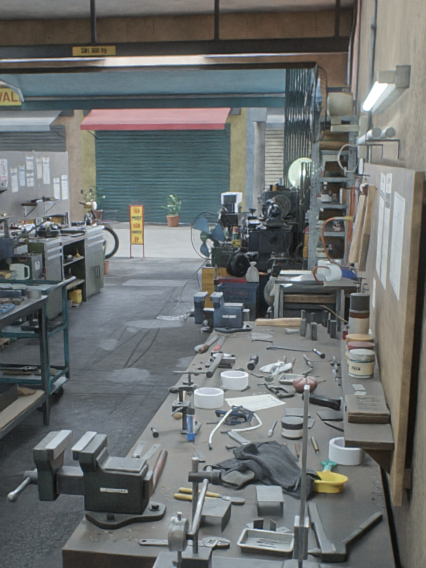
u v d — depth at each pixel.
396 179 1.863
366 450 1.716
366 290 3.105
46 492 1.890
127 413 5.431
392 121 2.549
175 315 8.810
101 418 5.328
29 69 11.071
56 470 1.900
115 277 11.608
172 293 10.242
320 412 2.639
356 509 1.929
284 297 4.702
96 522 1.837
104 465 1.869
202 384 2.996
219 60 10.554
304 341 3.695
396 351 1.680
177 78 11.473
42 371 5.106
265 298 7.844
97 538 1.784
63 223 9.766
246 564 1.588
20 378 5.548
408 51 2.074
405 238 1.581
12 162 8.364
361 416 1.749
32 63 10.979
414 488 1.553
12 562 3.431
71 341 7.568
